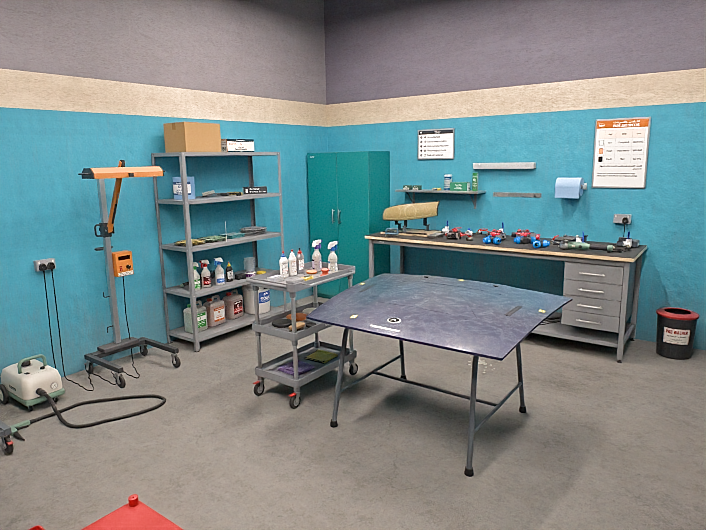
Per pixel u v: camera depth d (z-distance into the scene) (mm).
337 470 2904
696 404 3576
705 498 2591
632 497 2615
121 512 2492
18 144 3832
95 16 4191
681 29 4298
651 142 4558
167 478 2855
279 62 5880
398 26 5832
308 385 4018
